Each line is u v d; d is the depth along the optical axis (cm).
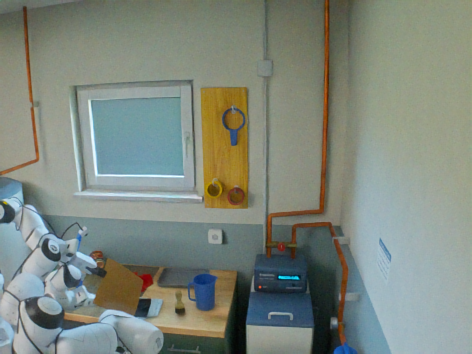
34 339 82.8
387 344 108.3
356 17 161.0
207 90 196.3
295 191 206.1
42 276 119.7
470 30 61.8
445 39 72.9
